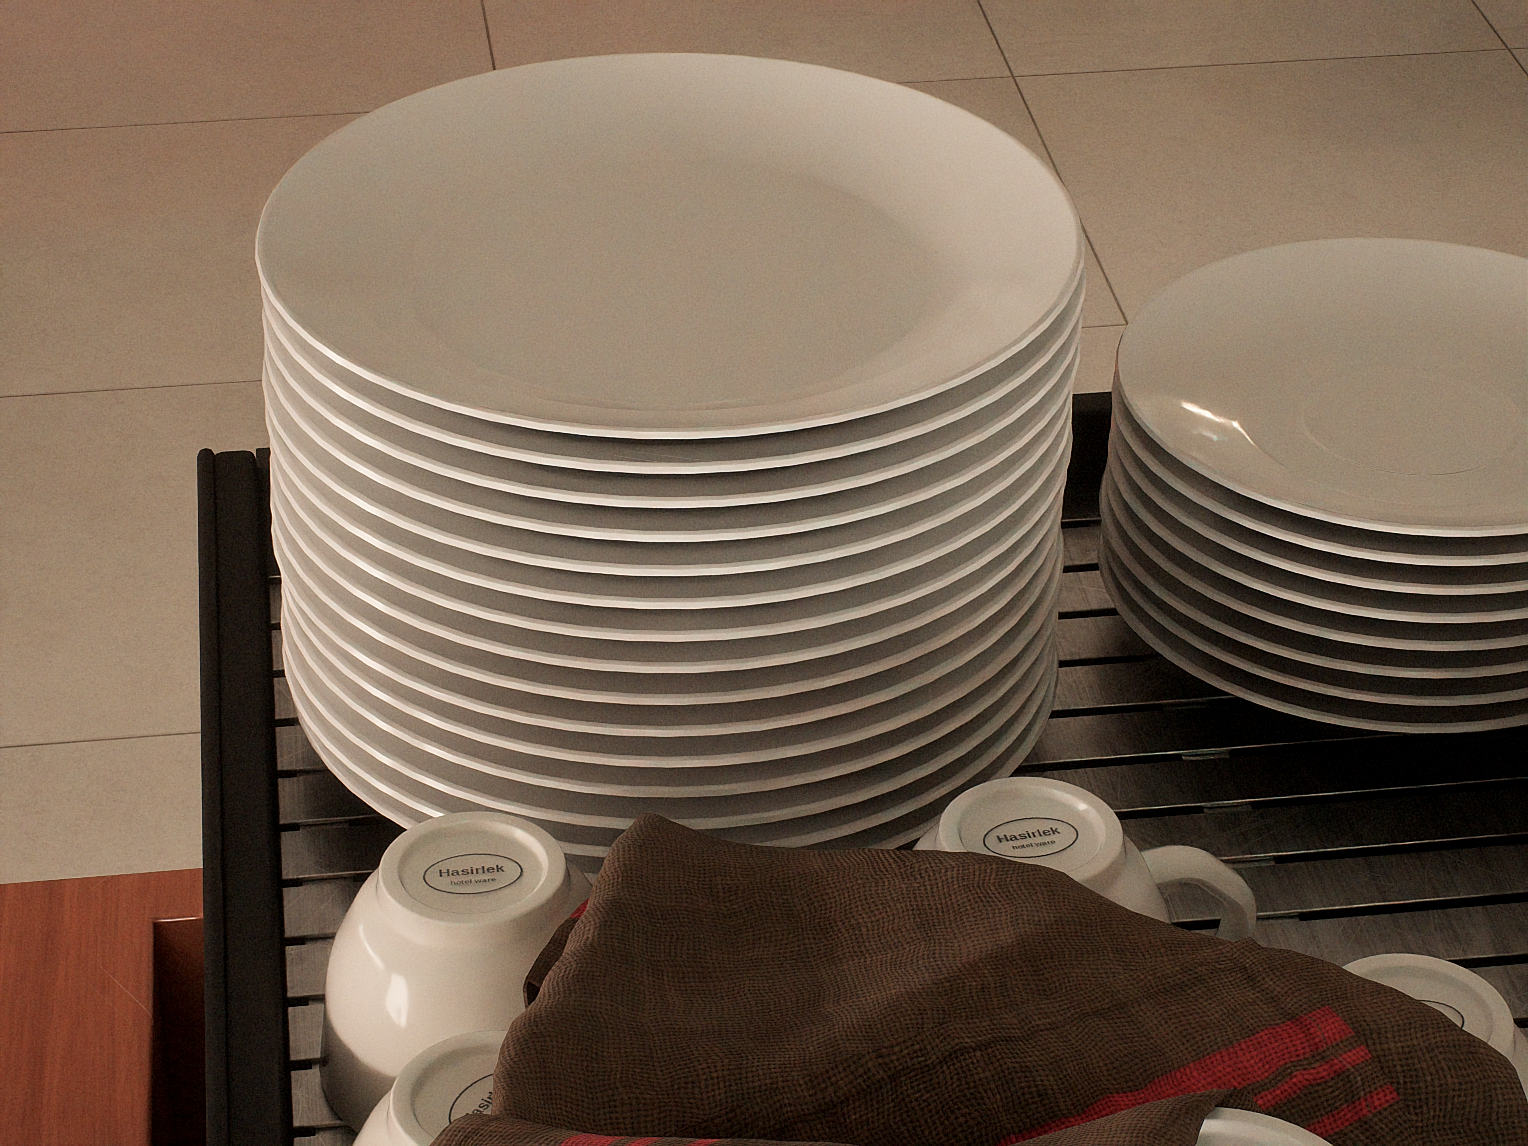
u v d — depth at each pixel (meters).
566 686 0.791
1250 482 0.859
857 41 4.255
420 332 0.807
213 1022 0.770
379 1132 0.706
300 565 0.830
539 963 0.740
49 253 3.795
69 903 1.074
